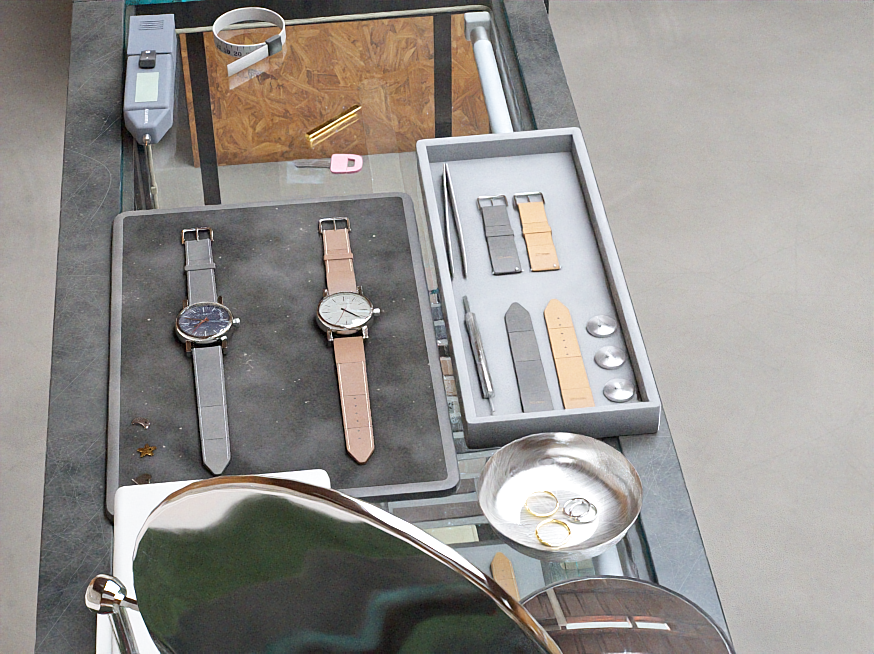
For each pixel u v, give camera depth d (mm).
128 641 675
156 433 1218
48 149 3092
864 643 2304
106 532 1164
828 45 3298
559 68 1542
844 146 3073
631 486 1160
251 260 1349
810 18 3364
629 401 1237
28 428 2602
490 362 1268
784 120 3130
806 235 2901
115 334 1290
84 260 1363
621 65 3258
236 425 1223
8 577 2399
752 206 2957
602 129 3117
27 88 3226
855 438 2569
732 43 3306
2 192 3006
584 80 3225
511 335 1284
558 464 1188
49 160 3069
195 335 1275
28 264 2870
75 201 1416
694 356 2697
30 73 3260
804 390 2642
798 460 2539
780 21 3357
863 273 2831
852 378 2659
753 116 3140
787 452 2551
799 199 2969
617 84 3215
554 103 1505
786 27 3342
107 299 1330
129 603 661
